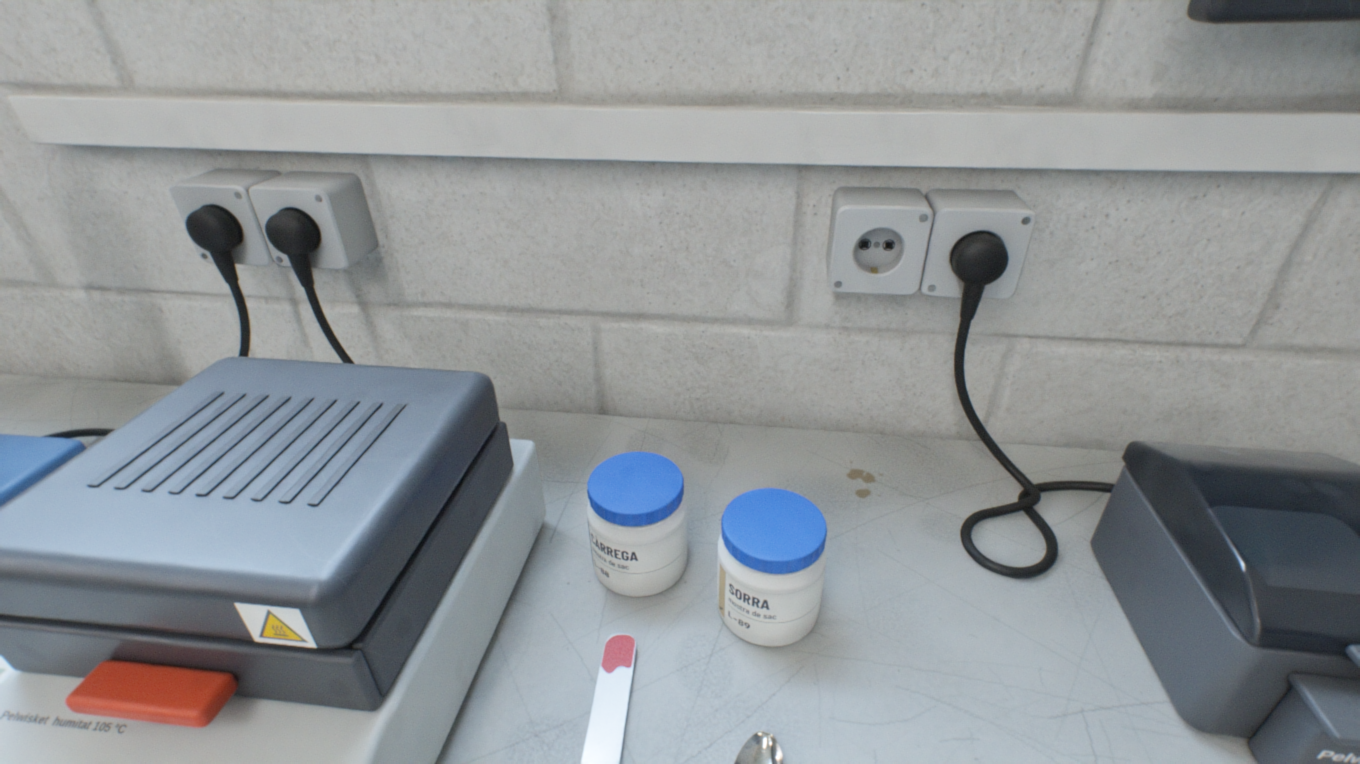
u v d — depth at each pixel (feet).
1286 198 1.716
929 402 2.174
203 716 1.000
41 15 1.896
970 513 1.854
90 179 2.152
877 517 1.843
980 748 1.302
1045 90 1.657
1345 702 1.130
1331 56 1.549
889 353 2.099
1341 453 2.077
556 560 1.722
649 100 1.801
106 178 2.142
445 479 1.248
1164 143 1.611
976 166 1.693
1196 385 2.020
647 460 1.631
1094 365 2.029
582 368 2.288
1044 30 1.591
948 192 1.779
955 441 2.133
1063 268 1.884
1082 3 1.554
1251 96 1.613
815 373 2.174
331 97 1.916
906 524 1.819
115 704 1.010
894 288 1.795
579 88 1.800
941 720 1.350
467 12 1.738
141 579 0.972
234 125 1.901
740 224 1.940
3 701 1.119
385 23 1.780
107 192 2.169
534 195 1.978
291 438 1.227
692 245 1.994
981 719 1.352
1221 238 1.787
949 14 1.598
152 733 1.075
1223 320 1.904
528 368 2.318
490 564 1.446
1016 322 1.989
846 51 1.668
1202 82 1.606
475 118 1.797
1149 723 1.344
